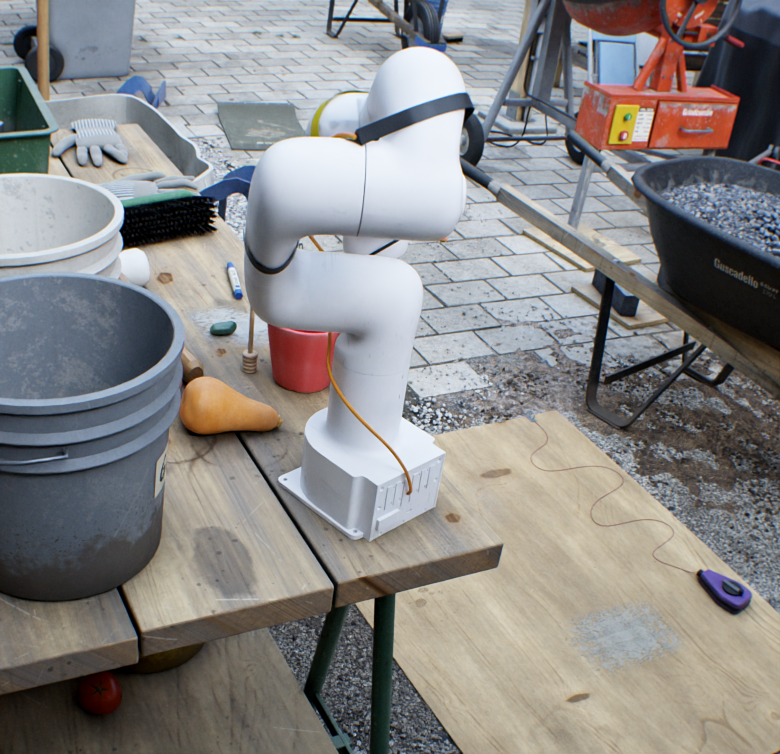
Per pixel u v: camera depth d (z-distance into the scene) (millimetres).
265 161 825
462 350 3162
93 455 898
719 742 1984
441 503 1192
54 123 1679
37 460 863
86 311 1051
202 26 6284
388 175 817
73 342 1070
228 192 2278
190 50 5761
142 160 1983
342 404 1094
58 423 862
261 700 1583
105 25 5001
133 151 2021
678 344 3368
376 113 854
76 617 987
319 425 1156
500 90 4367
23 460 881
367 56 6011
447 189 824
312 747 1520
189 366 1315
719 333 2637
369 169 816
